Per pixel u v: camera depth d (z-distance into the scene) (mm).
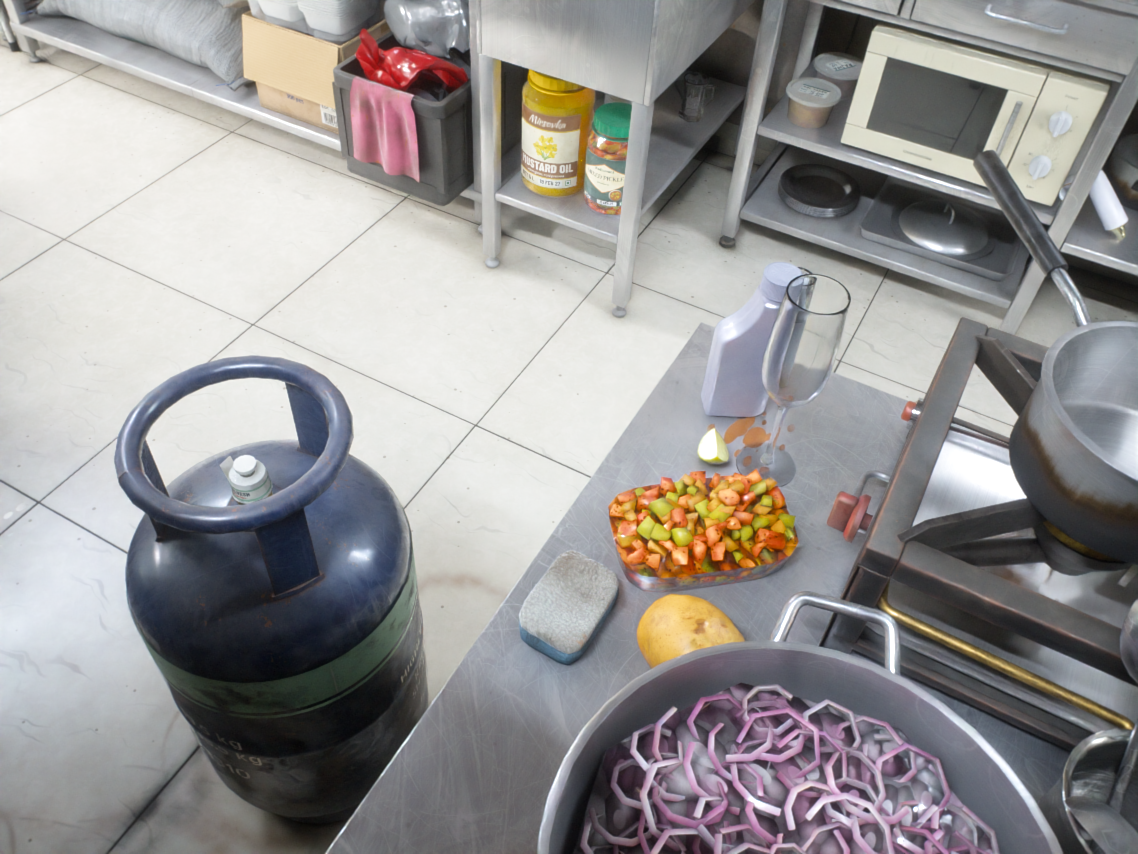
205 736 1198
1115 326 728
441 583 1746
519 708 758
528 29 1878
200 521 921
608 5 1762
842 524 805
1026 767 743
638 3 1731
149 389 2043
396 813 699
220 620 1030
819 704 636
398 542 1138
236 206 2499
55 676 1592
